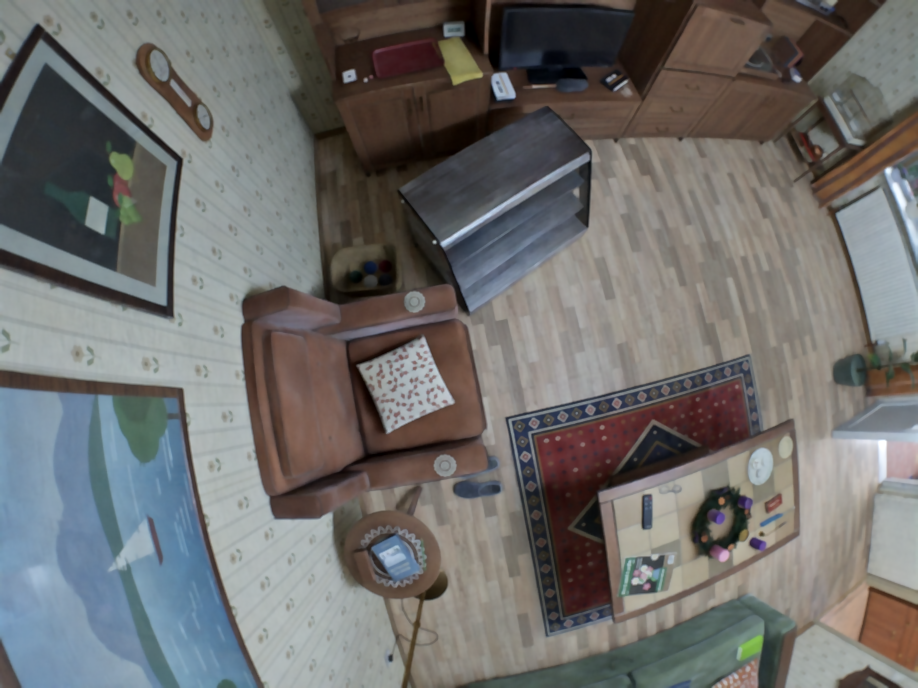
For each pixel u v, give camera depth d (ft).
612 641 6.145
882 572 5.256
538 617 6.287
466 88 5.540
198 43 2.910
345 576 4.912
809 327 7.134
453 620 6.304
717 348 7.082
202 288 3.146
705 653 4.768
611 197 7.597
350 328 5.183
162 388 2.305
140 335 2.214
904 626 3.779
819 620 5.810
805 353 7.037
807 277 7.333
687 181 7.686
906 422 4.692
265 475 3.522
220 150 3.620
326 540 4.689
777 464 4.850
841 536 6.230
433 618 6.312
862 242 6.449
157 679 1.222
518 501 6.683
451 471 4.827
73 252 1.542
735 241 7.459
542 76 6.203
